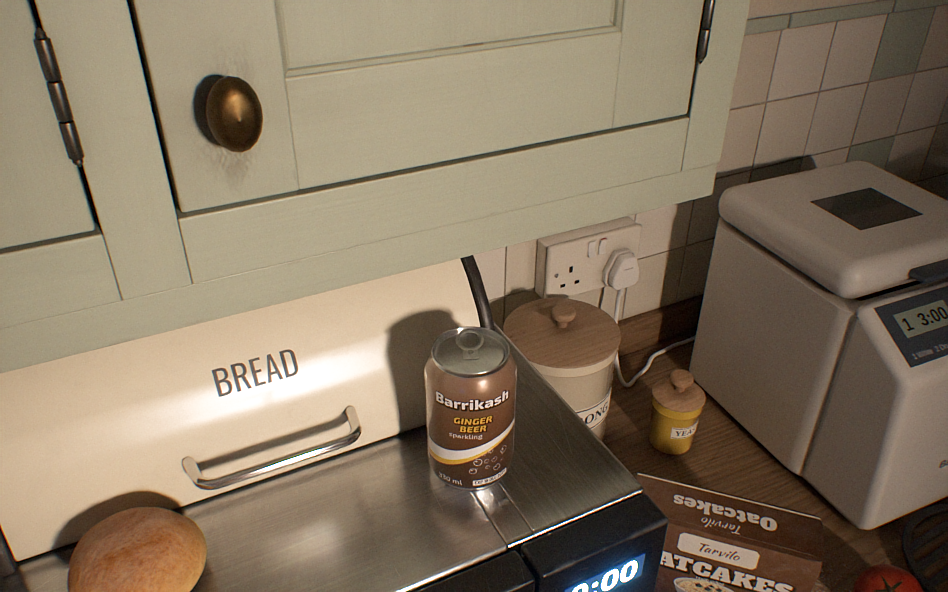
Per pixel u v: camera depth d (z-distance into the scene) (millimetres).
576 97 537
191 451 554
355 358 596
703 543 774
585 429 647
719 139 621
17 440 507
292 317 583
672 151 604
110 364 534
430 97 486
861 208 943
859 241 876
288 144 459
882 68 1166
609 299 1141
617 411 1097
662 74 562
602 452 625
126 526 498
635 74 551
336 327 592
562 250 1001
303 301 589
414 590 523
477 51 487
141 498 548
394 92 473
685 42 557
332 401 592
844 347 868
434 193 523
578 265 1028
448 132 505
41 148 399
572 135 553
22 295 431
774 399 985
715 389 1095
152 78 407
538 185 560
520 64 504
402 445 630
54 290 438
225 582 521
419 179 512
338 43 451
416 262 546
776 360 966
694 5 544
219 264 477
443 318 624
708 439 1052
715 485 983
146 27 394
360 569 531
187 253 464
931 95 1253
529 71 510
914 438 849
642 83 557
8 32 368
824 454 930
